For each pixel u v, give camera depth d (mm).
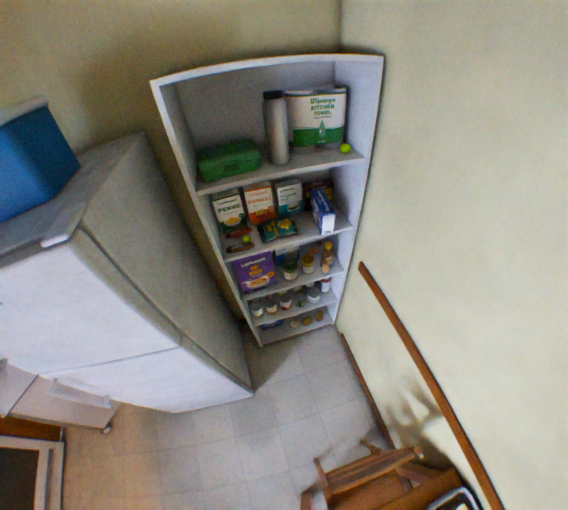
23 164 316
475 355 493
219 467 1151
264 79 698
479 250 440
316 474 1104
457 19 283
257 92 726
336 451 1191
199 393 1049
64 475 986
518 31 202
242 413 1398
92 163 517
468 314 505
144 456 1169
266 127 654
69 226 281
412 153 567
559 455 243
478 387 487
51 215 340
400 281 800
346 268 1234
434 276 614
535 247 306
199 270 1071
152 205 656
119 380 687
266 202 984
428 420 744
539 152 257
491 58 266
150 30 490
